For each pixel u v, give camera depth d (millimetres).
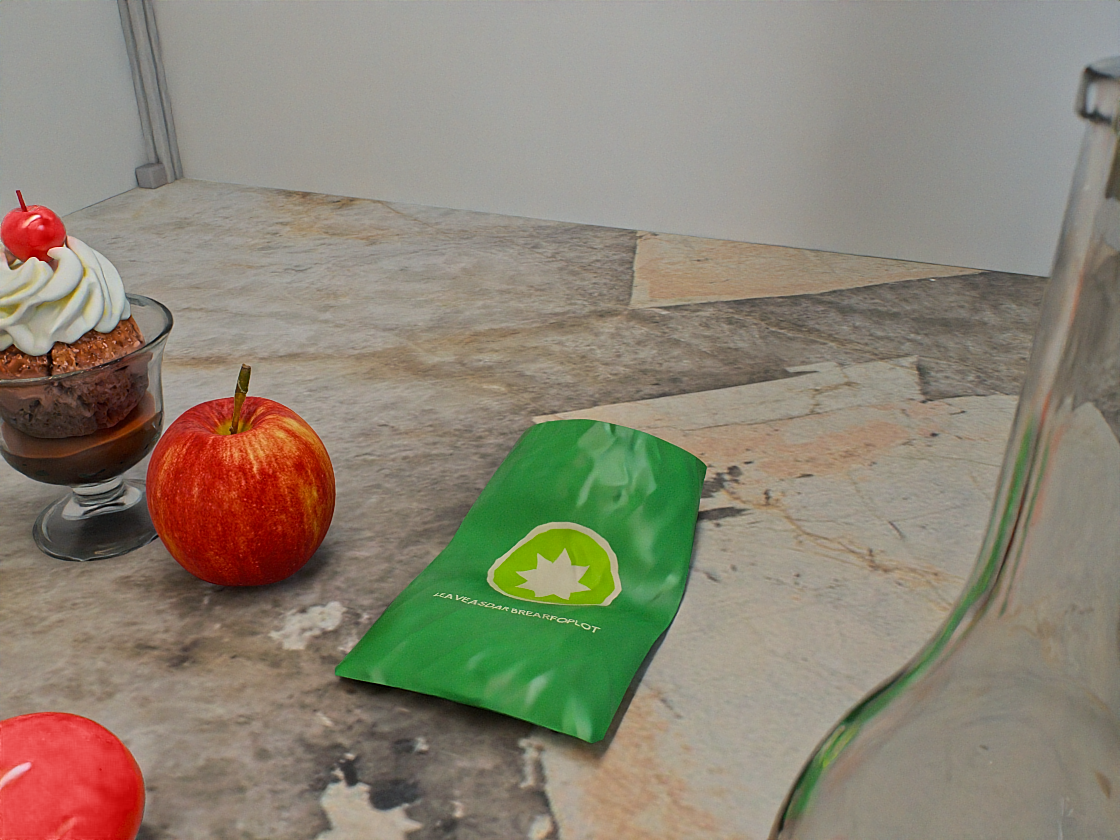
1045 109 681
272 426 410
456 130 842
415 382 594
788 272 740
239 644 401
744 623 409
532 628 381
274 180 929
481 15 791
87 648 400
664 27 746
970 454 520
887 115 718
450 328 660
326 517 427
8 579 438
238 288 723
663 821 327
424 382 594
